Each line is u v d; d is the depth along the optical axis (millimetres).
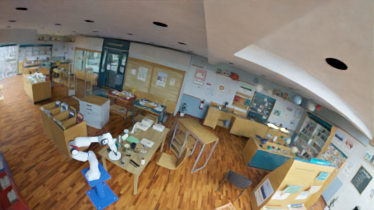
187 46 3294
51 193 1088
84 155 1165
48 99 3464
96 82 6335
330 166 1318
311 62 775
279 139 4872
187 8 854
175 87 5471
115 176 2124
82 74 6489
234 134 5330
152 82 5650
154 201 1882
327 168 1363
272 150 3125
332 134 2441
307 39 506
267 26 365
